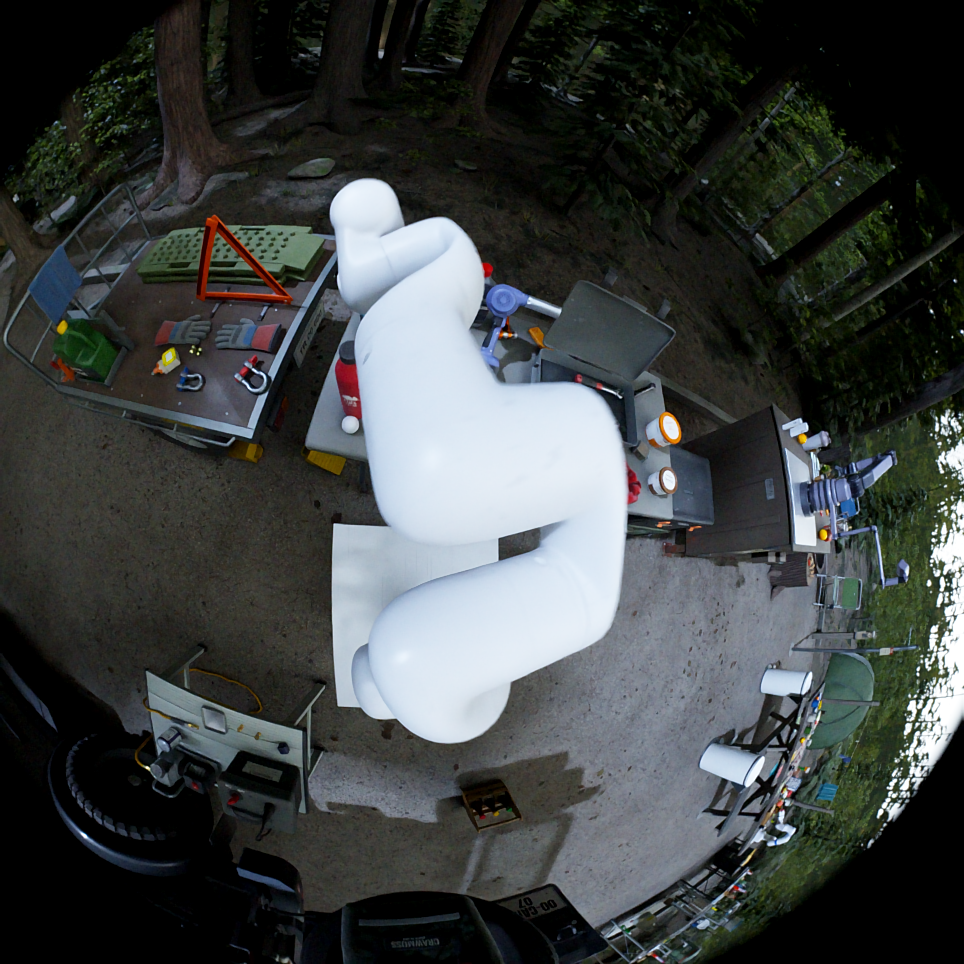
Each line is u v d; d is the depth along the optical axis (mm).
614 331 825
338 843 777
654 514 942
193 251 755
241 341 798
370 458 152
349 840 809
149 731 657
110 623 779
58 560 681
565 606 174
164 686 555
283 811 420
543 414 145
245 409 787
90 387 580
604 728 1404
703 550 1515
